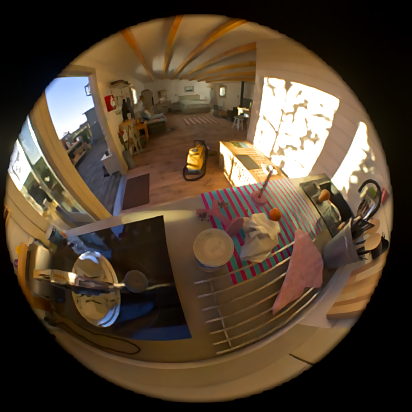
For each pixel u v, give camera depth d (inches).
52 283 2.81
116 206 62.84
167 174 77.22
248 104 142.84
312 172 31.76
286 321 6.98
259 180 44.22
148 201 64.01
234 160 57.01
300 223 15.40
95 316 3.96
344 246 6.84
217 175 75.31
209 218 16.62
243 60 39.17
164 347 6.68
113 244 11.84
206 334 8.05
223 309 9.88
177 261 13.36
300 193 19.29
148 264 10.71
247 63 40.48
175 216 16.95
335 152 18.05
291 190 19.71
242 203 17.97
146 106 154.06
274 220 15.31
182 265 13.09
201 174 76.08
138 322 6.96
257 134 57.25
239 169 55.50
